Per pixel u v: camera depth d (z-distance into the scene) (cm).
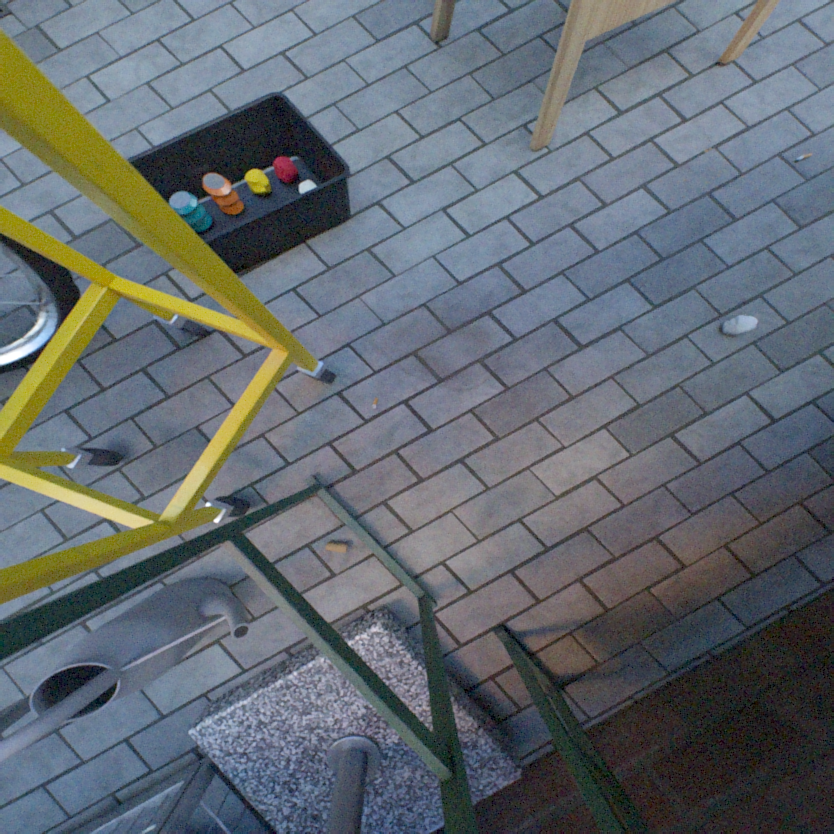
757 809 39.8
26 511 60.4
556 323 61.9
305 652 56.5
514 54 64.6
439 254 62.6
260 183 60.0
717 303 61.7
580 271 62.2
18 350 54.7
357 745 51.0
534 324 61.7
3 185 63.9
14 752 30.7
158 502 60.4
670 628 58.6
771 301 61.8
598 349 61.4
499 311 62.0
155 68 65.0
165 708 58.4
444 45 65.0
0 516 60.3
